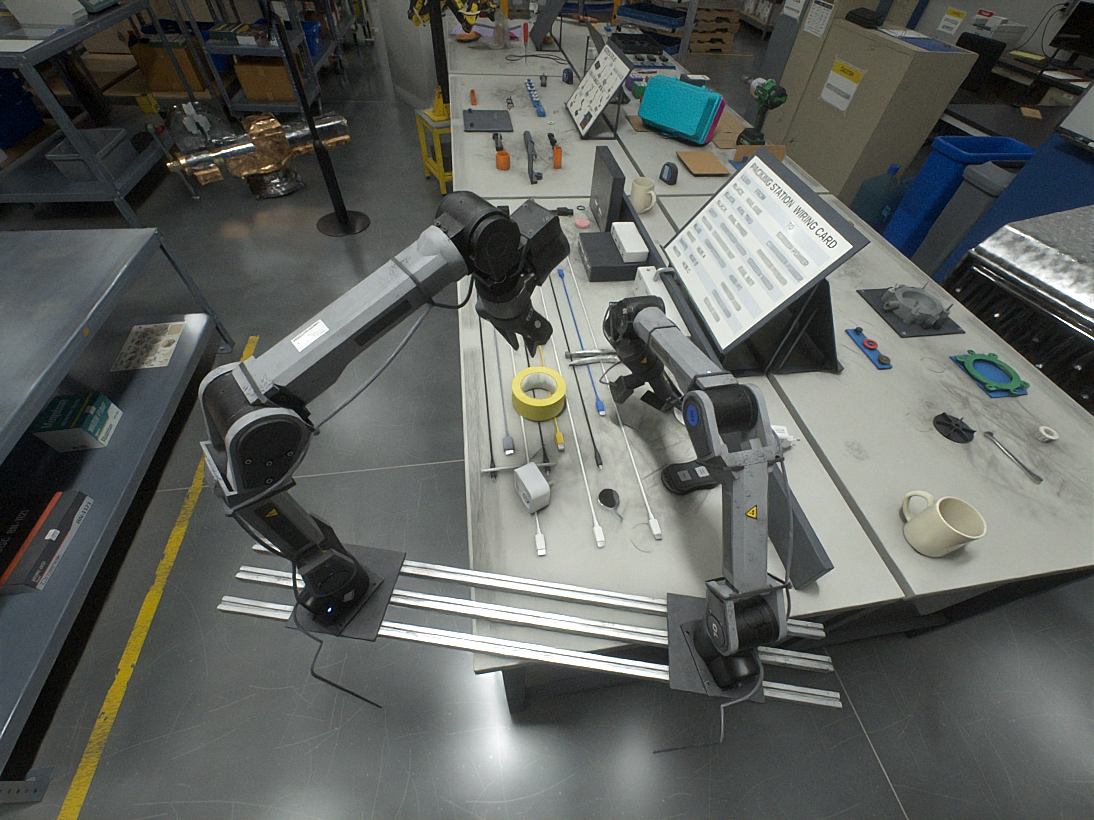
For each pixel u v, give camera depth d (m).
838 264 0.849
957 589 0.800
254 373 0.386
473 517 0.819
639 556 0.792
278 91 3.732
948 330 1.261
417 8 2.817
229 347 2.241
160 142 2.804
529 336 0.604
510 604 0.727
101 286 1.536
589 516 0.835
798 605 0.754
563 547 0.794
